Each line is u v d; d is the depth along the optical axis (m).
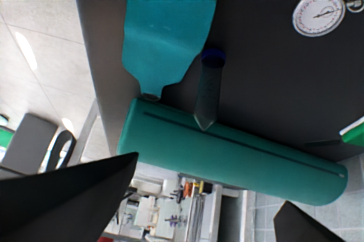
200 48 0.271
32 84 1.632
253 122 0.447
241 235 1.063
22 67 1.440
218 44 0.285
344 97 0.326
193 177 0.947
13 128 2.834
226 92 0.374
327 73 0.291
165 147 0.431
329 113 0.370
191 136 0.434
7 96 1.923
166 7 0.239
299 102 0.360
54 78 1.499
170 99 0.424
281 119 0.417
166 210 4.031
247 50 0.285
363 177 0.545
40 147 2.165
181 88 0.385
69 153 1.001
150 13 0.246
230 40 0.276
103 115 0.545
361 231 0.556
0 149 4.339
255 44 0.274
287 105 0.374
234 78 0.339
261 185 0.510
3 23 1.080
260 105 0.389
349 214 0.614
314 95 0.337
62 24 1.036
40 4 0.941
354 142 0.388
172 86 0.385
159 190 5.023
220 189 1.383
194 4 0.232
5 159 1.935
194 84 0.370
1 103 2.108
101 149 2.867
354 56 0.256
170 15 0.245
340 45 0.248
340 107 0.349
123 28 0.286
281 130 0.455
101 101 0.480
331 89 0.317
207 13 0.240
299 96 0.347
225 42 0.280
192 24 0.251
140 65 0.338
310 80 0.310
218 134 0.451
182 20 0.249
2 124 2.567
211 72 0.273
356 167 0.638
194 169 0.477
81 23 0.294
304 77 0.308
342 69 0.279
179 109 0.452
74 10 0.950
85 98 1.682
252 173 0.481
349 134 0.381
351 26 0.222
